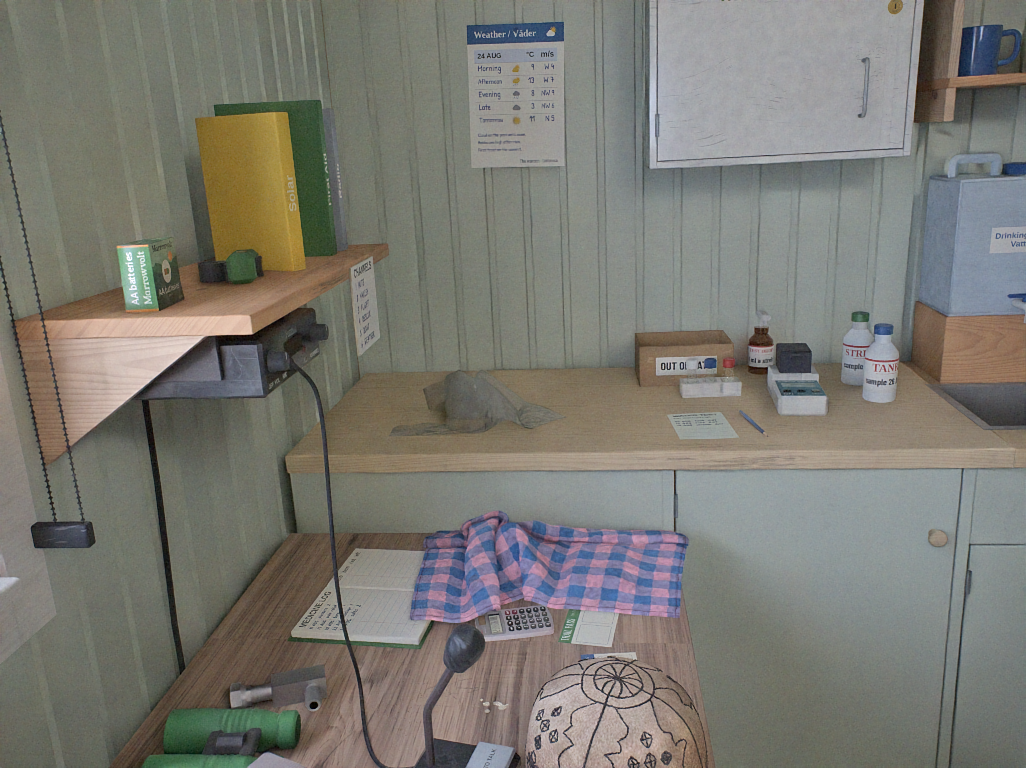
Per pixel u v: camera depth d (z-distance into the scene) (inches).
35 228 36.85
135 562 43.97
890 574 60.71
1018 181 66.61
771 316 78.61
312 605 51.58
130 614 43.69
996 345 69.93
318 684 43.47
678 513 61.02
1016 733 63.10
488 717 41.65
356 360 83.38
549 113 75.45
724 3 65.34
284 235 44.83
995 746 63.56
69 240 39.12
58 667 37.86
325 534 62.08
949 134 73.02
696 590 62.52
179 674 48.46
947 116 65.65
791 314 78.66
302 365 41.29
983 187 66.96
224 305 36.24
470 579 52.39
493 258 79.93
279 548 60.29
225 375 36.82
